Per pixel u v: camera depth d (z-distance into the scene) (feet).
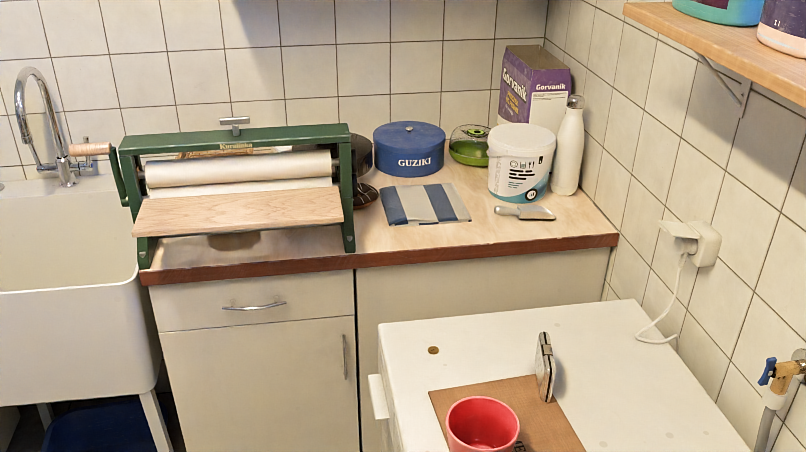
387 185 5.680
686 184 4.091
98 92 5.774
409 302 5.105
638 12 3.237
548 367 3.576
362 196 5.267
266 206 4.322
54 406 7.359
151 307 5.201
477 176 5.850
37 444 6.878
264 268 4.659
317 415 5.544
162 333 4.872
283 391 5.348
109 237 6.033
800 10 2.451
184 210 4.266
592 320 4.359
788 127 3.172
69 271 6.116
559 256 5.124
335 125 4.557
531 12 6.067
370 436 5.776
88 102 5.802
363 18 5.845
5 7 5.296
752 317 3.550
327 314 5.033
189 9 5.560
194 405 5.270
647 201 4.582
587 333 4.242
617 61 4.857
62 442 6.563
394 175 5.823
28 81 5.622
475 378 3.879
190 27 5.635
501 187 5.391
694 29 2.890
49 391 5.038
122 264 6.175
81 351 4.874
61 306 4.624
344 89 6.143
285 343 5.105
